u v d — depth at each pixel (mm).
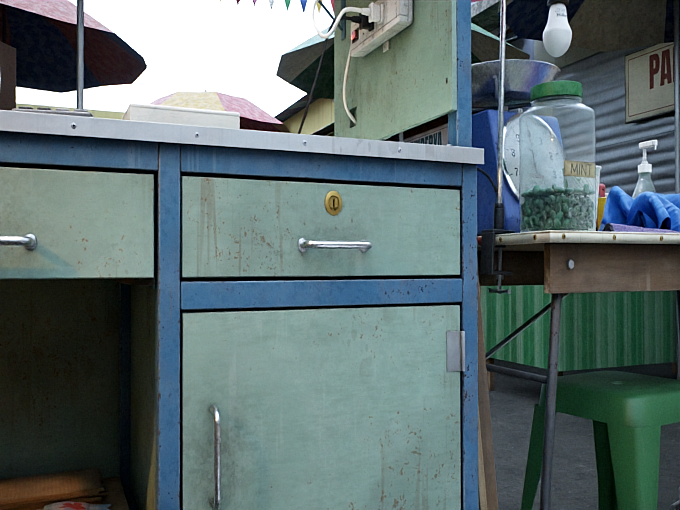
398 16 1234
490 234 1351
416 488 1077
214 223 954
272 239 987
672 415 1418
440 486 1095
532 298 4246
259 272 979
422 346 1085
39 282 1423
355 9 1268
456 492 1107
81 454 1451
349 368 1034
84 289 1458
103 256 894
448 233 1108
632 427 1371
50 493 1263
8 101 1066
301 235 1005
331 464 1020
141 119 932
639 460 1354
